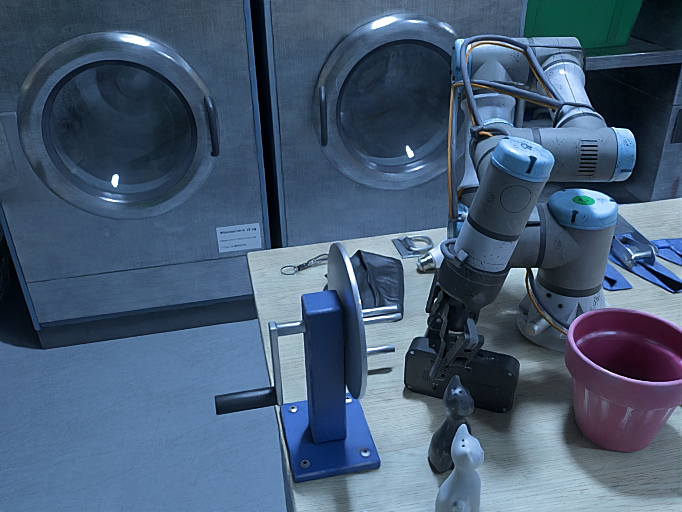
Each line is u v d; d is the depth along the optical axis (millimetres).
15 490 1812
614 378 680
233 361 2281
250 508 1744
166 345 2368
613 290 1044
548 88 813
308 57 2033
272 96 2072
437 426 793
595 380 698
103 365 2277
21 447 1951
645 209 1293
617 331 795
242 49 1977
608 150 731
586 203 854
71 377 2224
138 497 1783
